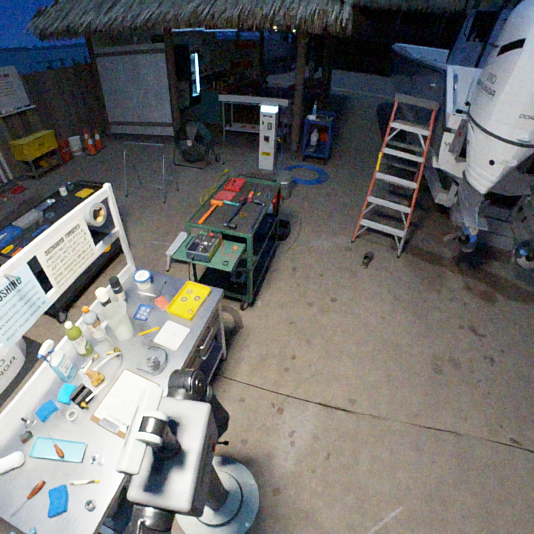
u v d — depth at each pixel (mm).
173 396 888
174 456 722
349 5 3532
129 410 1279
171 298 1825
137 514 632
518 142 1720
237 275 2769
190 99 9005
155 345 1567
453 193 3425
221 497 1289
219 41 10550
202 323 1689
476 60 4210
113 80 6047
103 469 1073
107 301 1604
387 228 3379
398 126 2880
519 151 1766
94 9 4498
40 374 1326
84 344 1436
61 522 919
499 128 1762
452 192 3423
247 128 6264
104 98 6391
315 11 3714
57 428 1181
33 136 4780
